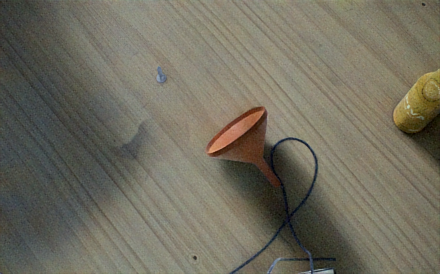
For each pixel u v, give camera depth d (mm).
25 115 1032
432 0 1083
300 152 1014
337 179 1002
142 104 1036
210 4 1082
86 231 982
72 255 973
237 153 935
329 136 1020
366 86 1042
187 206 992
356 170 1006
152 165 1009
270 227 983
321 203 992
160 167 1008
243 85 1043
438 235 978
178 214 989
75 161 1011
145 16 1076
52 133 1023
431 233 979
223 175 1004
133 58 1057
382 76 1047
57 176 1005
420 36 1065
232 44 1062
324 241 977
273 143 1018
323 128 1024
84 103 1036
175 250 974
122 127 1026
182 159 1011
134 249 975
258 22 1073
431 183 999
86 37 1067
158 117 1030
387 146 1015
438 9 1078
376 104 1034
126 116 1030
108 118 1030
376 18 1074
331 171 1005
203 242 977
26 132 1024
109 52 1060
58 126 1026
